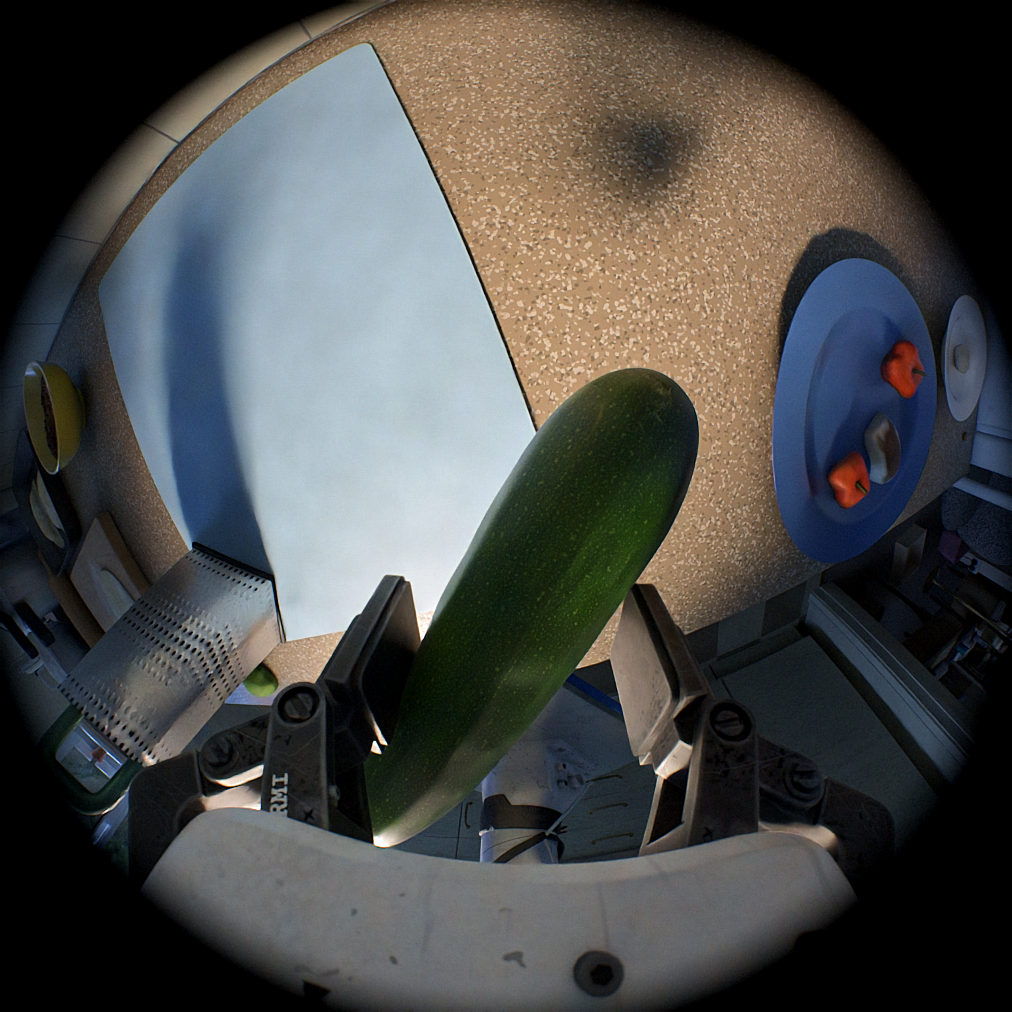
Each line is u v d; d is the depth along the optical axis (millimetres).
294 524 229
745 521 218
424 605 252
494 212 148
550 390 190
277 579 251
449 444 202
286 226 143
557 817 346
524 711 75
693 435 82
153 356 172
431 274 162
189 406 191
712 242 144
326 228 147
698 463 203
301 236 147
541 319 174
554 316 173
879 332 139
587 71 95
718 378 180
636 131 115
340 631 273
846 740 723
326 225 146
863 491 155
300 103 98
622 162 128
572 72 96
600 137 121
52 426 156
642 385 82
